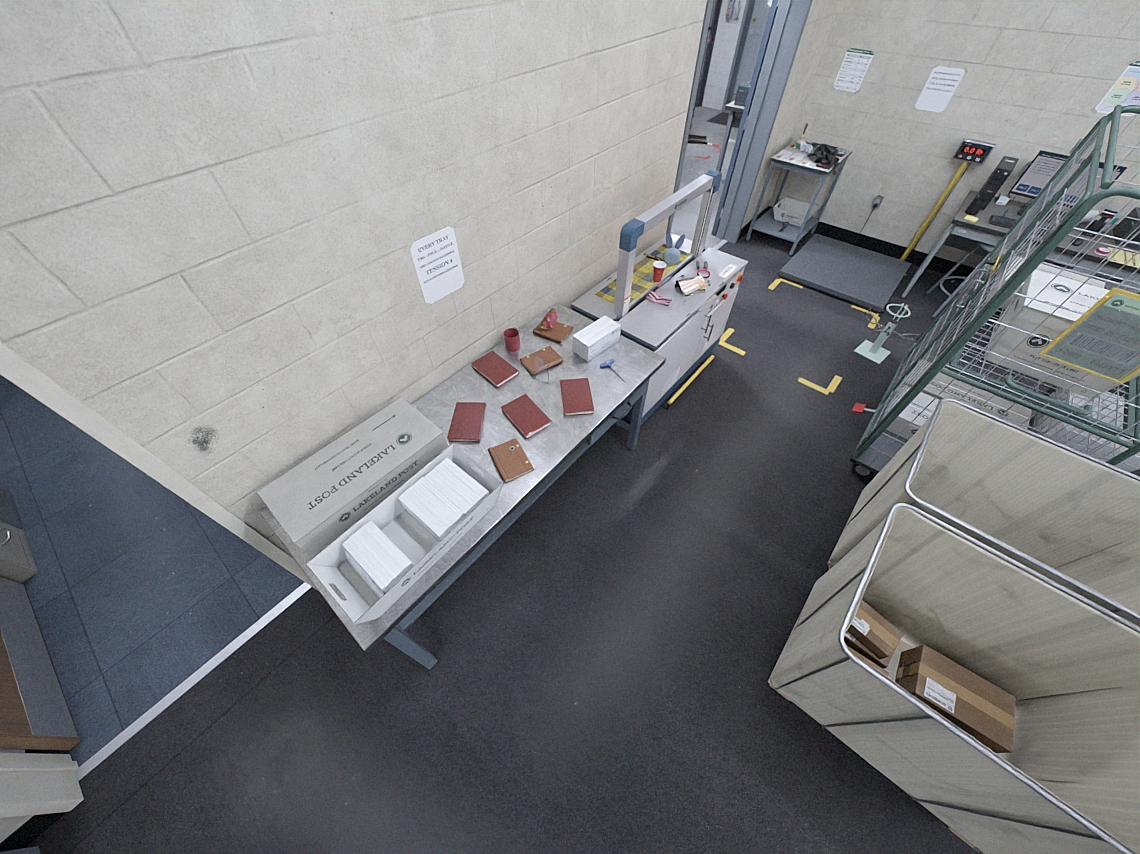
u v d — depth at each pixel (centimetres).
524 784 175.7
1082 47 286.1
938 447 202.2
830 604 165.2
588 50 179.8
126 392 118.5
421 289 176.3
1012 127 326.3
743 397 309.9
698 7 219.0
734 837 164.9
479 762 180.4
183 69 96.7
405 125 139.1
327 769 179.7
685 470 271.1
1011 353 186.2
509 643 209.3
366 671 202.5
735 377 322.9
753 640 208.5
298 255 134.3
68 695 198.0
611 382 210.8
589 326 222.3
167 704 194.9
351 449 170.8
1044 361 180.5
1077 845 111.9
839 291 377.5
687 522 248.5
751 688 195.9
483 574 230.9
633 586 225.8
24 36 79.7
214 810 172.1
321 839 166.3
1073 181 168.8
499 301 216.3
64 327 102.9
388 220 150.8
